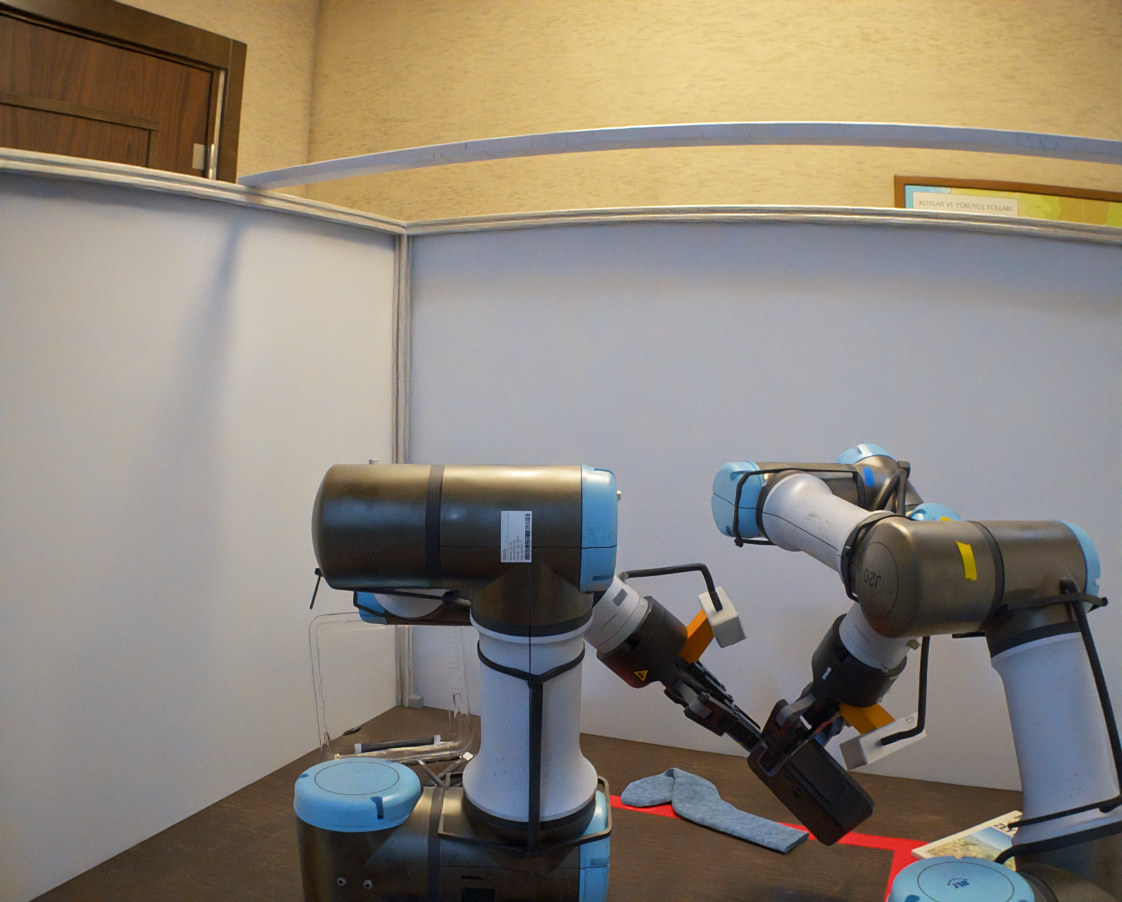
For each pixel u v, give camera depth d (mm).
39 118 1272
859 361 1193
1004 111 1376
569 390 1356
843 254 1173
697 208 1216
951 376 1149
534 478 558
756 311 1233
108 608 971
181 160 1597
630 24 1601
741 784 1260
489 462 1425
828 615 1271
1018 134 734
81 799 945
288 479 1242
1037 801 570
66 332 868
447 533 547
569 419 1364
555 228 1317
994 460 1147
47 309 839
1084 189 1337
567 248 1317
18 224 781
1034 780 575
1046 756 569
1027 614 589
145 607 1024
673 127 859
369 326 1370
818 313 1202
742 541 777
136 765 1025
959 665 1212
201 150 1637
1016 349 1108
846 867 1025
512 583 560
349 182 1896
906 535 576
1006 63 1353
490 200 1782
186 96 1567
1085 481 1103
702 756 1358
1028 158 1379
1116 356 1056
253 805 1158
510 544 549
